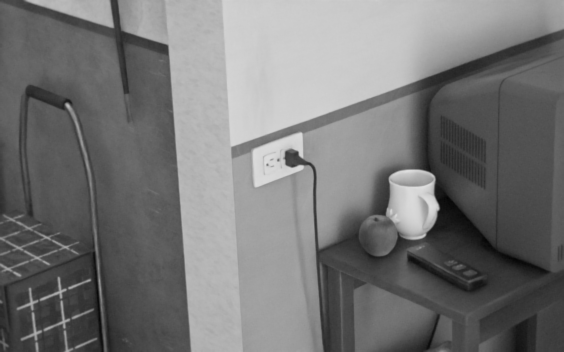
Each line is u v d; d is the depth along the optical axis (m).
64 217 3.109
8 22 3.047
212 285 2.475
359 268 2.448
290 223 2.462
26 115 3.027
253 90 2.319
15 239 2.985
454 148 2.517
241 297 2.426
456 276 2.363
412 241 2.540
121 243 2.958
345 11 2.420
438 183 2.604
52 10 2.898
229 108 2.293
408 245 2.525
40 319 2.878
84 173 2.990
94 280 2.955
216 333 2.509
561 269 2.392
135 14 2.679
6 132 3.197
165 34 2.624
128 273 2.972
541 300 2.446
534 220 2.363
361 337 2.678
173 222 2.786
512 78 2.340
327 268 2.560
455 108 2.485
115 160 2.882
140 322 2.993
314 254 2.526
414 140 2.635
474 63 2.698
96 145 2.921
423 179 2.560
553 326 3.130
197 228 2.459
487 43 2.710
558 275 2.428
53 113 3.015
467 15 2.647
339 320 2.545
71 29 2.864
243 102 2.311
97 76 2.842
